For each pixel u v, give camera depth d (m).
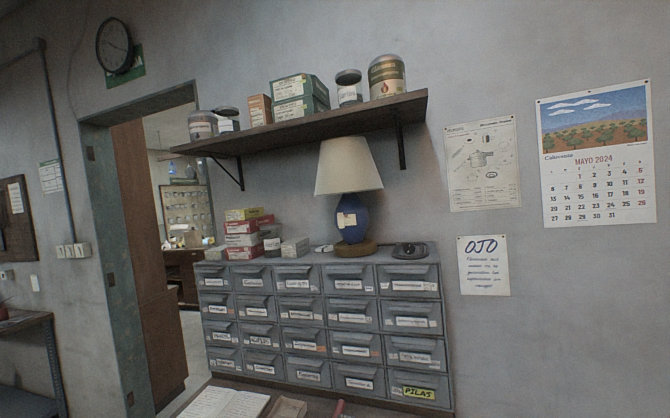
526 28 0.740
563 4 0.707
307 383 0.817
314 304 0.783
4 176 1.789
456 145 0.825
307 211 1.027
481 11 0.772
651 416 0.723
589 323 0.752
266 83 1.037
